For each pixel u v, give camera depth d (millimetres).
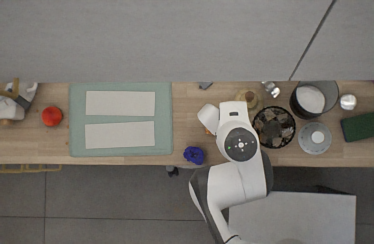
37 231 2436
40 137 1554
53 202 2438
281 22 526
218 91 1508
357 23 527
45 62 751
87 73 842
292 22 526
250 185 1134
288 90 1487
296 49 651
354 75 840
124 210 2400
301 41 608
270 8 479
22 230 2444
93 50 667
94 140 1532
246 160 1099
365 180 2297
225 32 569
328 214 1640
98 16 510
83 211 2420
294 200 1654
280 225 1653
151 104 1521
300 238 1644
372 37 586
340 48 643
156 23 534
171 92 1519
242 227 1665
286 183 2332
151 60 730
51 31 571
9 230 2450
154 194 2391
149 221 2384
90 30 565
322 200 1645
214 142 1499
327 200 1643
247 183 1131
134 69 802
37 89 1565
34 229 2438
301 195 1653
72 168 2439
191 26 545
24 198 2453
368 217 2285
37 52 682
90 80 915
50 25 545
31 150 1554
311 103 1475
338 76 851
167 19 519
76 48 656
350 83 1470
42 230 2434
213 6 474
